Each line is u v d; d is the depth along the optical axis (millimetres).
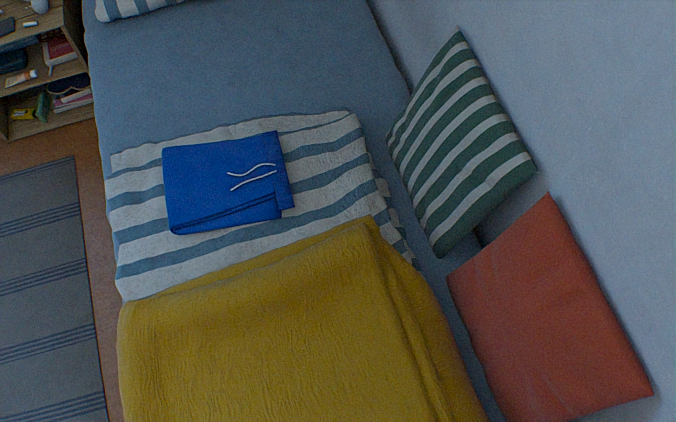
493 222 1334
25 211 1891
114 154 1373
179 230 1214
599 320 901
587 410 943
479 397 1180
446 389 1041
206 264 1201
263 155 1286
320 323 1105
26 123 2054
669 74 659
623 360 868
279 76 1574
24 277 1782
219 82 1562
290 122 1414
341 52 1606
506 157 1053
